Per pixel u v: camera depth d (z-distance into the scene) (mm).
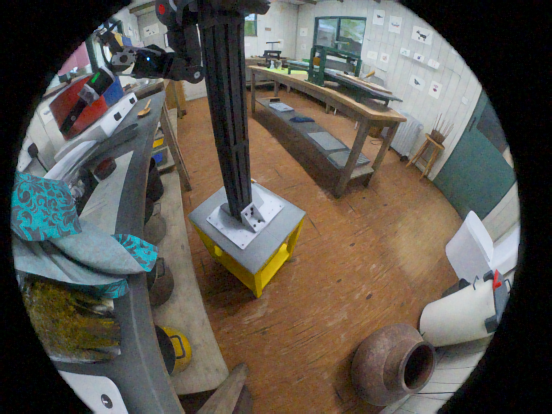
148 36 1480
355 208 1307
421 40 682
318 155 1712
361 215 1268
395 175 1613
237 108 317
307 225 1209
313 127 1667
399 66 1252
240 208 561
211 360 558
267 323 844
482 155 763
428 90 1091
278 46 2684
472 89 501
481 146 736
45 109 210
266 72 1486
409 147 1674
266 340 790
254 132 1978
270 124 2124
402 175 1628
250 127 2065
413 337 493
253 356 737
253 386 635
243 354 742
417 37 696
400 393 341
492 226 803
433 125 1287
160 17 152
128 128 393
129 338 120
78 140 308
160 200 1051
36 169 243
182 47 251
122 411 56
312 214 1265
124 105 507
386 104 886
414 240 1129
